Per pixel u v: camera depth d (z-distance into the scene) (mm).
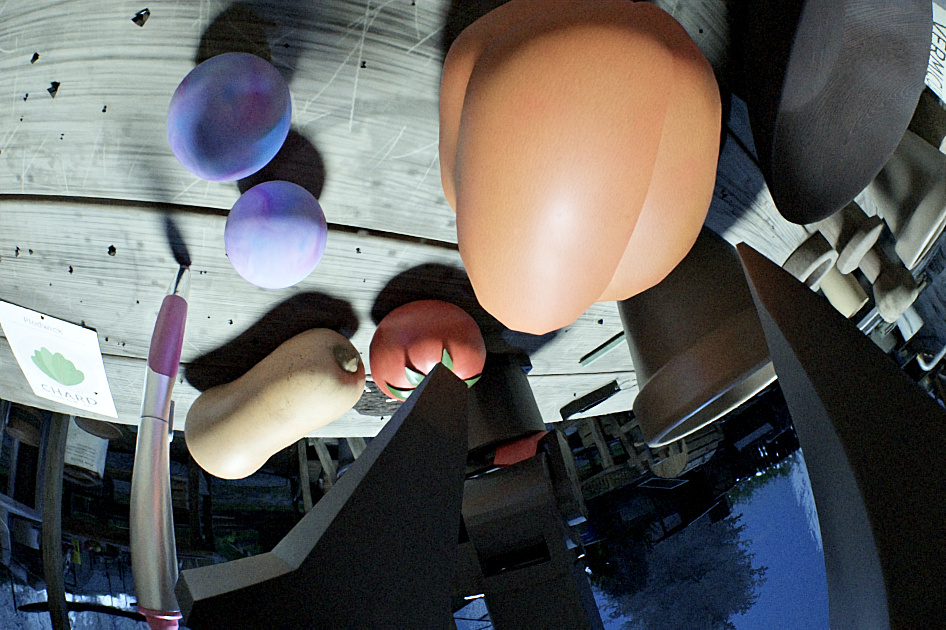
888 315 142
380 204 143
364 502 66
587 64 54
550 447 211
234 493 3174
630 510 8780
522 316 94
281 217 101
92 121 72
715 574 13526
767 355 111
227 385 183
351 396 172
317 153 118
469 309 212
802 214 139
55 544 681
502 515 176
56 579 570
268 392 159
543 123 60
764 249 256
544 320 93
